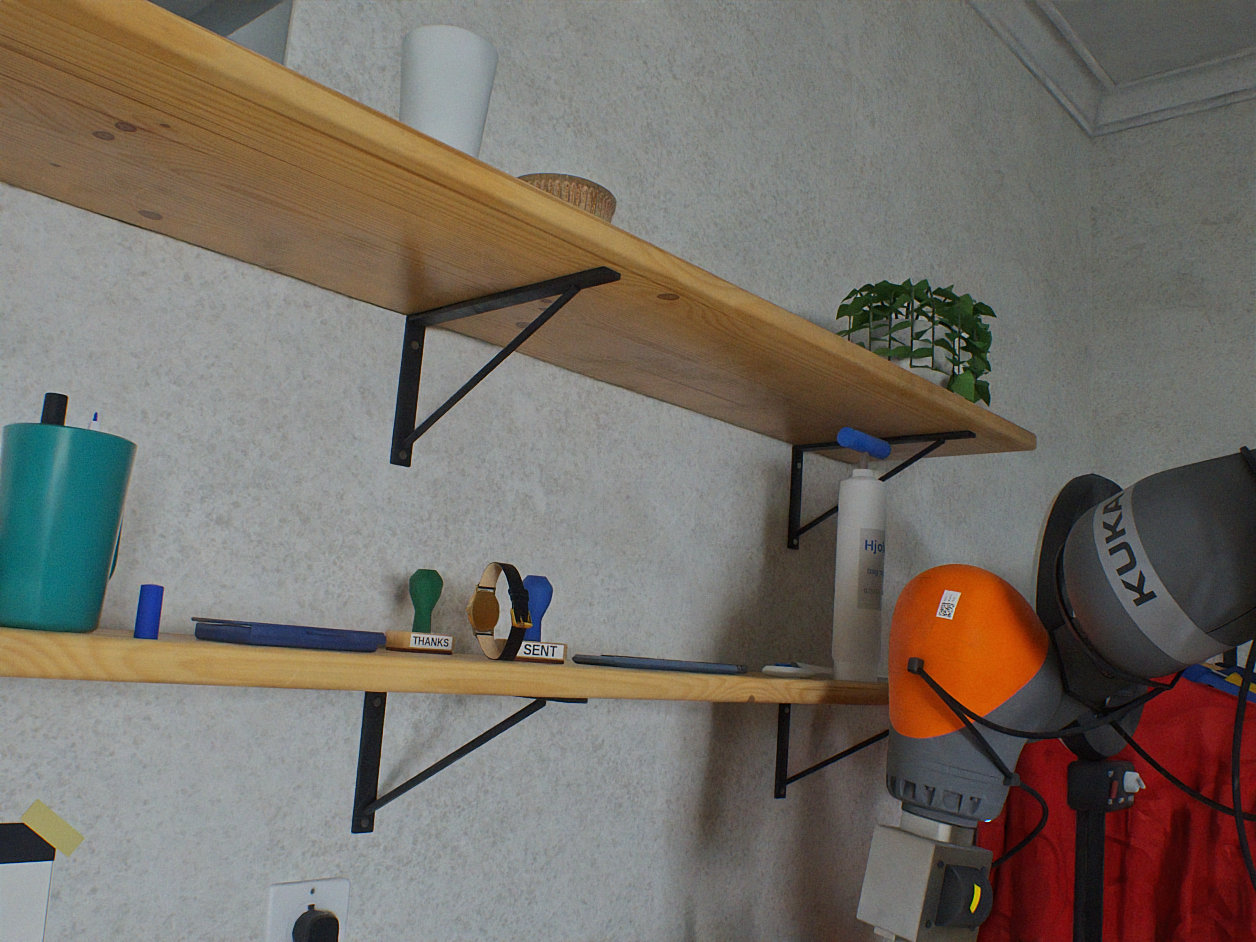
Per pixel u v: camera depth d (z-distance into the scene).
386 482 1.041
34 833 0.785
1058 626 0.930
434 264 0.913
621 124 1.325
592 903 1.213
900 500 1.789
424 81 0.856
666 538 1.343
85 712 0.821
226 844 0.899
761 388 1.248
